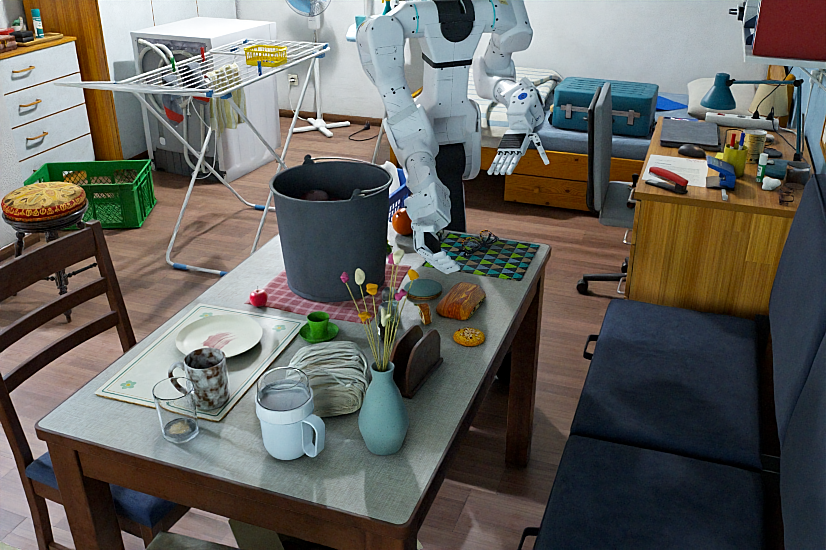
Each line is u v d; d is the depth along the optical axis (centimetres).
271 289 198.0
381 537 129.2
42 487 182.2
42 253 184.5
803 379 174.6
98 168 446.0
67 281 348.2
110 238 410.5
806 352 174.1
